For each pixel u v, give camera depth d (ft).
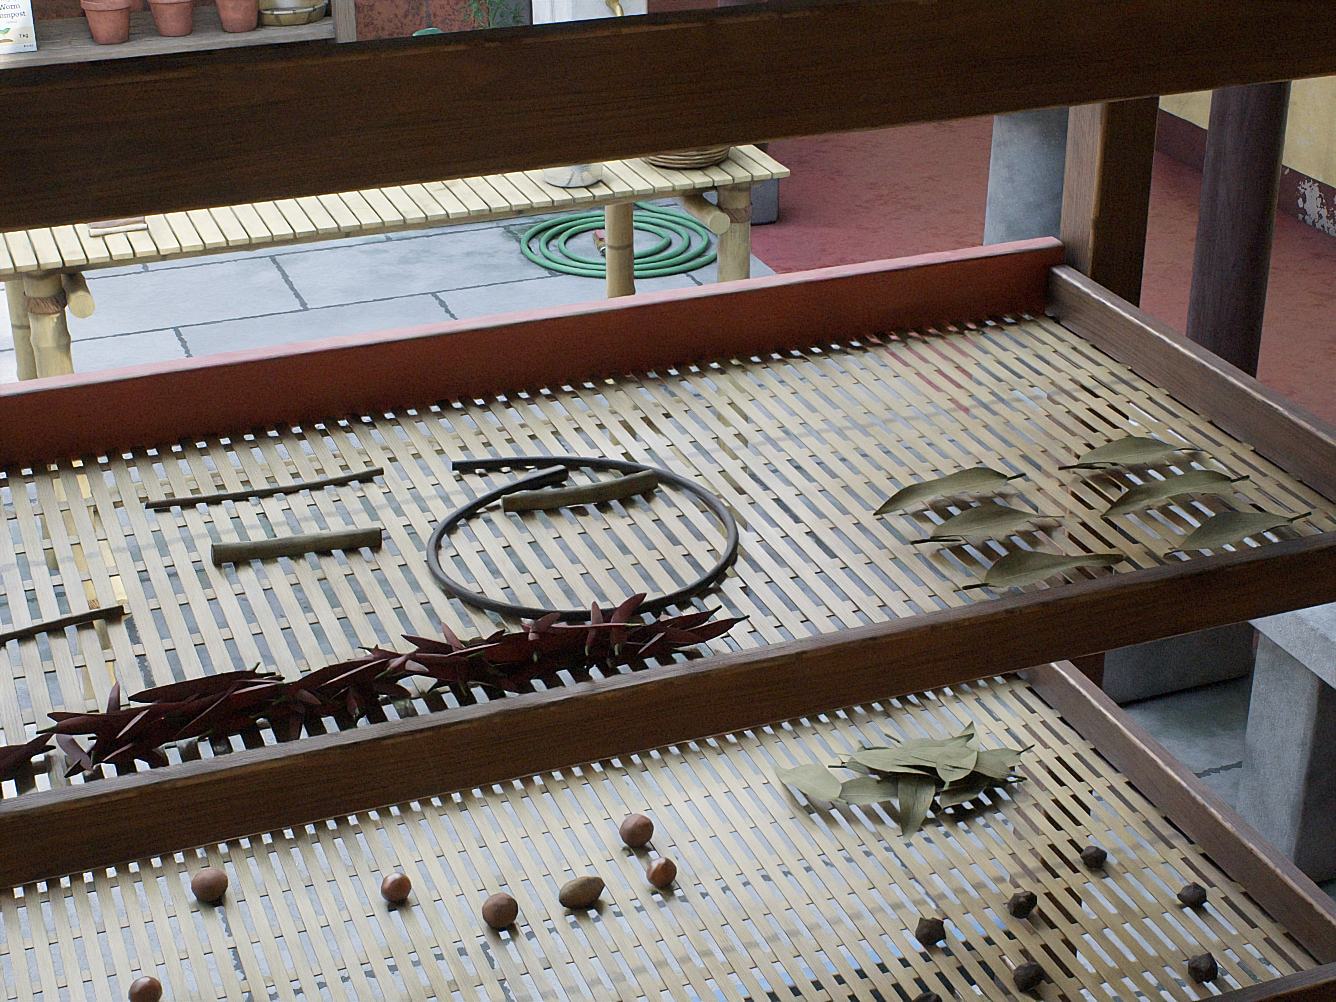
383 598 3.998
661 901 9.453
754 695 3.579
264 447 4.615
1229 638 10.962
